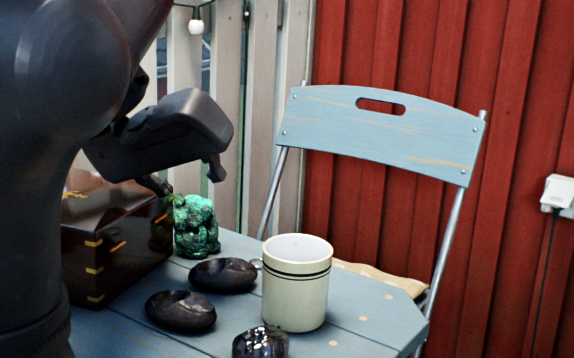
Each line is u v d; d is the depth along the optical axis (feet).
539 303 5.429
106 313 2.707
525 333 5.885
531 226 5.632
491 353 6.124
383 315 2.793
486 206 5.748
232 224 6.162
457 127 4.458
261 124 6.156
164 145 2.678
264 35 5.894
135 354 2.454
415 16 5.809
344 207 6.712
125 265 2.846
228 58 5.594
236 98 5.793
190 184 5.586
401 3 5.780
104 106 1.401
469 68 5.633
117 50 1.399
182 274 3.047
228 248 3.324
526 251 5.707
